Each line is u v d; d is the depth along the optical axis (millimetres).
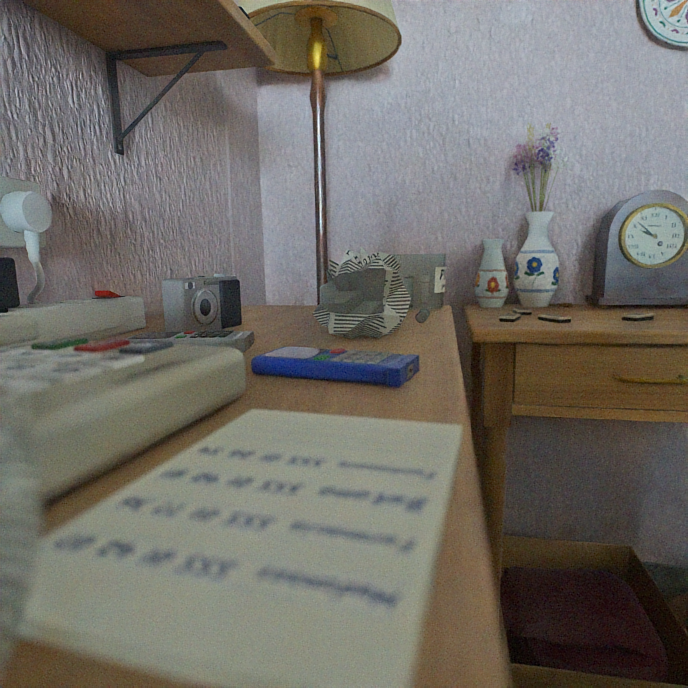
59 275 597
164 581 118
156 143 793
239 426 226
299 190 1229
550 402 785
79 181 627
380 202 1197
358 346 460
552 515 1250
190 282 525
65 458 164
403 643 98
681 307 1023
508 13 1078
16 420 120
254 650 96
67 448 164
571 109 1087
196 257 927
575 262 1139
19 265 541
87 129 640
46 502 170
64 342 283
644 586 1081
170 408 216
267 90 1202
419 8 1109
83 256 636
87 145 640
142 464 200
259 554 128
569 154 1103
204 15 572
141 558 127
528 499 1254
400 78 1141
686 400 747
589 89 1074
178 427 224
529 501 1255
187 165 889
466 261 1183
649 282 1003
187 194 891
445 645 105
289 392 305
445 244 1186
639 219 986
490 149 1131
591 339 736
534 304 1071
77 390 188
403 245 1204
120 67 702
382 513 147
